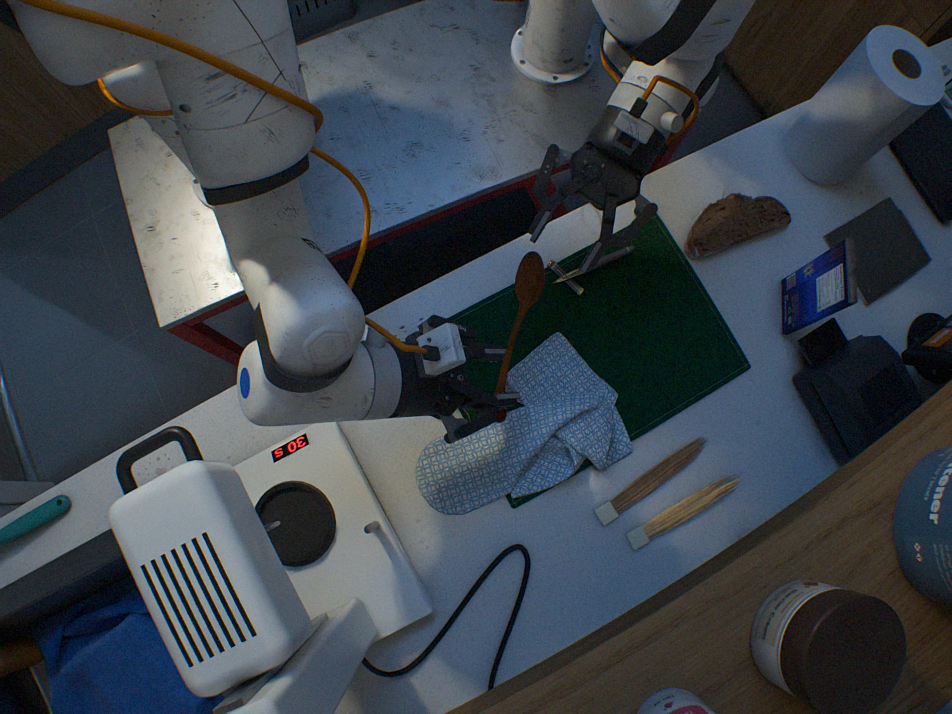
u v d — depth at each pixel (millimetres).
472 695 694
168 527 394
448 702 692
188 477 402
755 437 761
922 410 401
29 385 1661
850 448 707
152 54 283
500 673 700
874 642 290
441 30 853
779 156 840
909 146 834
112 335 1697
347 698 690
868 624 292
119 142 809
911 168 827
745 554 365
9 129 1482
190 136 328
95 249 1746
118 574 804
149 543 391
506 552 721
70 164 1760
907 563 353
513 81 838
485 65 842
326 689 432
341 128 818
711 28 452
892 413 669
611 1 399
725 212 802
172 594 385
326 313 422
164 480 402
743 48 1728
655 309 785
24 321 1698
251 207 455
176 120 329
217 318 1714
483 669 701
